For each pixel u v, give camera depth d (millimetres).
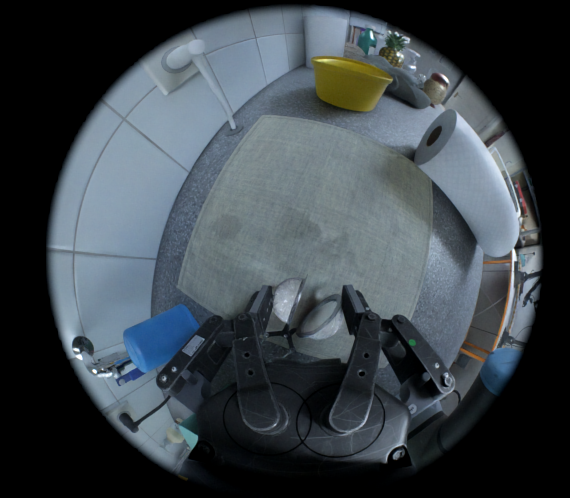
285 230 152
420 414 58
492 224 58
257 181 158
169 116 75
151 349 71
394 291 139
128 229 97
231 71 87
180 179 157
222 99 101
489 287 612
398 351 61
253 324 73
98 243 52
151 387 115
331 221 149
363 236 146
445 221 138
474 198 71
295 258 149
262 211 155
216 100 119
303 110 166
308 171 155
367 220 147
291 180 155
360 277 143
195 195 165
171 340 101
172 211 167
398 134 153
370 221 146
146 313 147
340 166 153
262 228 153
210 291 153
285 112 167
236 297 150
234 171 162
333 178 152
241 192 158
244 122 171
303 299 146
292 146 159
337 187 151
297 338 143
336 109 163
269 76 158
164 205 148
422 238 140
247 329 69
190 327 137
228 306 150
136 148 61
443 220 139
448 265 134
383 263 142
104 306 60
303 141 159
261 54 83
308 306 145
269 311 109
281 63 140
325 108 164
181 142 121
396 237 143
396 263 141
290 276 148
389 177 148
